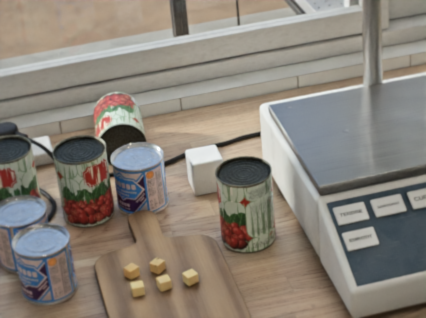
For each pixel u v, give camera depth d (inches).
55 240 63.44
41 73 78.87
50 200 71.97
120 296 63.00
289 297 62.82
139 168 68.86
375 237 61.01
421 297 60.64
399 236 61.23
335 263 61.17
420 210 62.12
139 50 79.86
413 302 60.67
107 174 69.06
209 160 70.63
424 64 83.20
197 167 70.51
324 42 82.72
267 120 69.96
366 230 61.22
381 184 63.11
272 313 61.82
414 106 68.29
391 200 62.25
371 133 66.17
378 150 64.64
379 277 59.90
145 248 66.45
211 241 66.54
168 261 65.28
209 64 81.32
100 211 69.33
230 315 61.01
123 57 79.76
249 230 65.54
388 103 68.80
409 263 60.39
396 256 60.59
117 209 70.98
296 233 67.58
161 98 80.28
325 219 61.78
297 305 62.21
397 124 66.77
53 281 63.10
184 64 81.10
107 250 67.58
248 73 82.31
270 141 70.04
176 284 63.51
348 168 63.38
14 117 79.65
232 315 60.99
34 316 63.06
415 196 62.44
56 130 79.08
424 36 84.33
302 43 82.52
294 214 69.16
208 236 66.96
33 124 78.66
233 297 62.22
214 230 68.44
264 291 63.40
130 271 63.84
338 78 82.40
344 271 60.13
